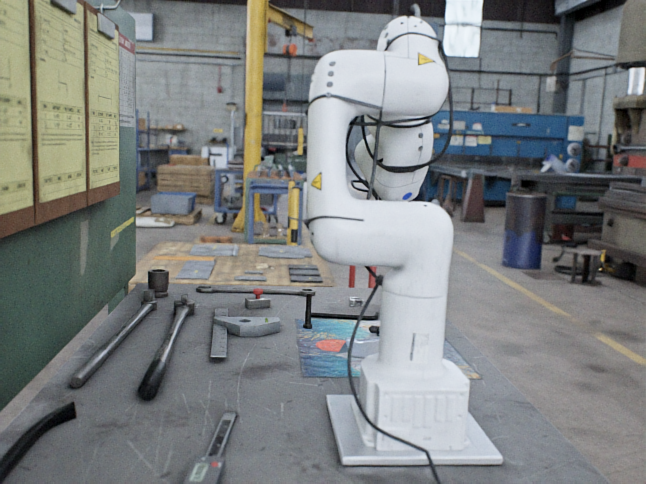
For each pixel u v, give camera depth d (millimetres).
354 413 865
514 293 5901
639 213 6594
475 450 785
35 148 831
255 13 8626
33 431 778
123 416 862
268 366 1073
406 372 803
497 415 917
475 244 8776
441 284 798
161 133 19184
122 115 1425
